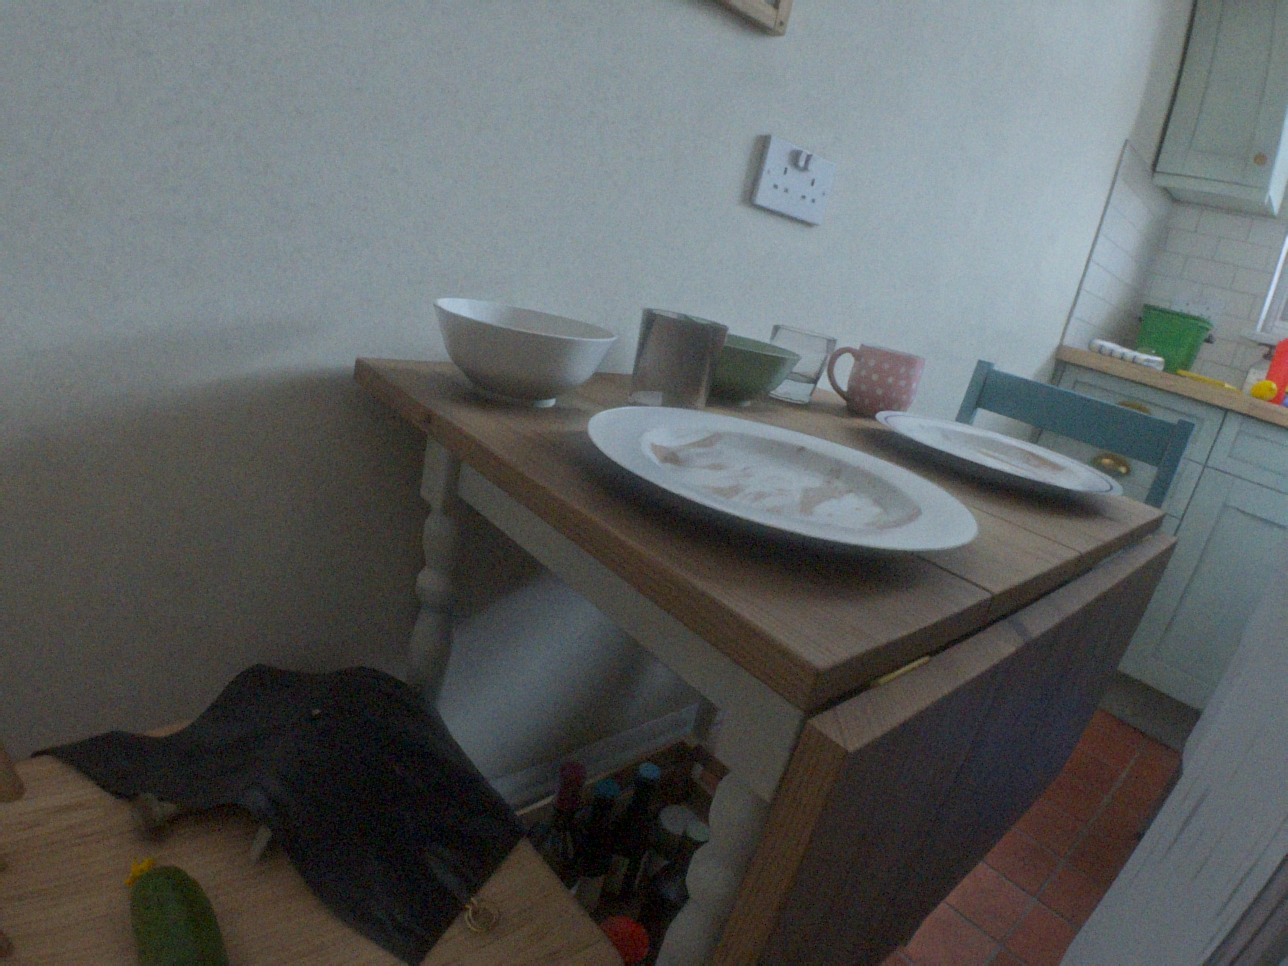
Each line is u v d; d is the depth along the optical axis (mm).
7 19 368
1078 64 1301
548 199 687
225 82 477
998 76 1124
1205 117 1669
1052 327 1680
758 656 290
